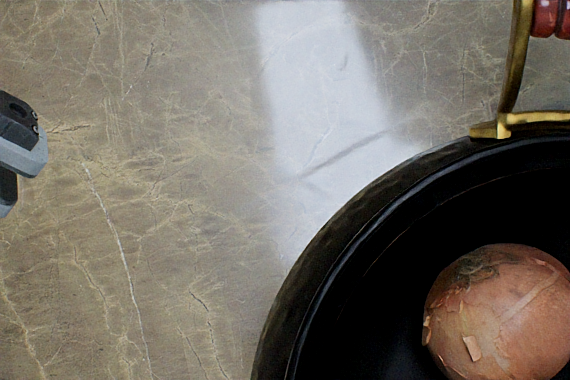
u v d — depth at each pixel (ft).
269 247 2.055
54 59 2.089
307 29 2.098
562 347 1.814
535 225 2.033
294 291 1.736
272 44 2.095
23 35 2.094
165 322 2.039
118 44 2.093
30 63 2.088
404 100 2.085
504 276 1.819
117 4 2.101
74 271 2.047
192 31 2.097
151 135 2.075
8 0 2.101
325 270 1.705
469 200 2.004
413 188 1.592
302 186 2.067
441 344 1.850
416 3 2.105
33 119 1.249
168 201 2.062
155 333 2.037
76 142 2.073
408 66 2.092
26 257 2.050
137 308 2.041
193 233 2.056
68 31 2.095
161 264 2.050
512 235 2.038
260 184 2.067
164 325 2.038
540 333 1.789
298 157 2.073
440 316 1.850
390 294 2.028
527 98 2.088
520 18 1.637
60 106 2.080
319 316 1.596
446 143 1.801
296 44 2.095
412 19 2.102
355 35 2.098
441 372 2.028
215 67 2.090
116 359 2.031
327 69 2.091
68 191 2.063
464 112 2.084
